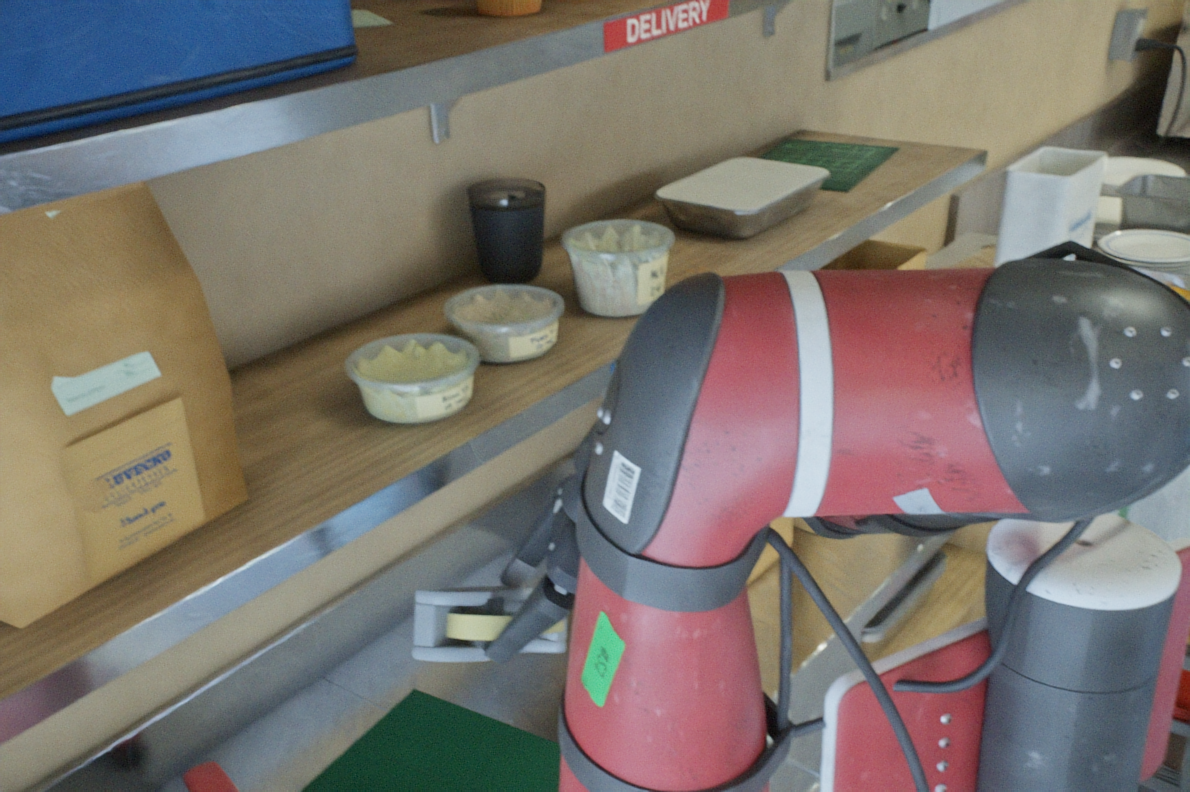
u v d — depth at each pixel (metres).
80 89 0.768
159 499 0.935
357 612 1.480
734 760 0.583
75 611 0.889
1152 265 2.227
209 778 1.247
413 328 1.341
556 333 1.317
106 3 0.771
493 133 1.477
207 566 0.933
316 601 1.442
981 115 2.644
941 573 1.967
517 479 1.688
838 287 0.506
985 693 0.657
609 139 1.658
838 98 2.134
